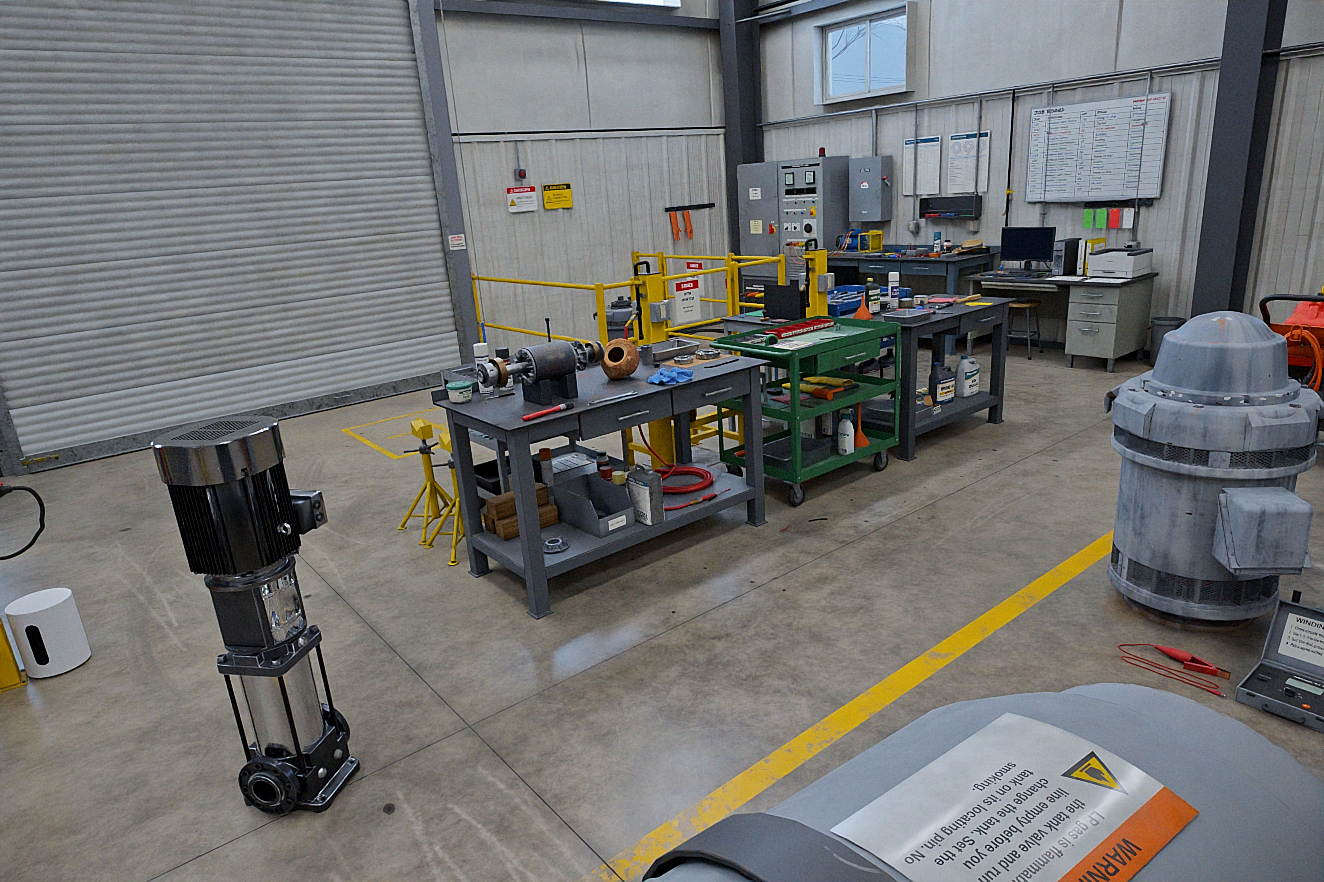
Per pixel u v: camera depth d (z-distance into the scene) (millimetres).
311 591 4011
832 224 9149
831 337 4722
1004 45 7659
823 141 9358
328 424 7111
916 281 8860
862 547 4031
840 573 3788
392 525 4760
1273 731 2569
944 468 4991
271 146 6959
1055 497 4445
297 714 2497
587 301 9317
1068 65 7273
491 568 4111
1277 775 451
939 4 8064
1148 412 2952
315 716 2558
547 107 8675
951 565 3783
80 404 6451
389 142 7554
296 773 2515
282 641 2413
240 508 2234
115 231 6398
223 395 7074
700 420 5091
